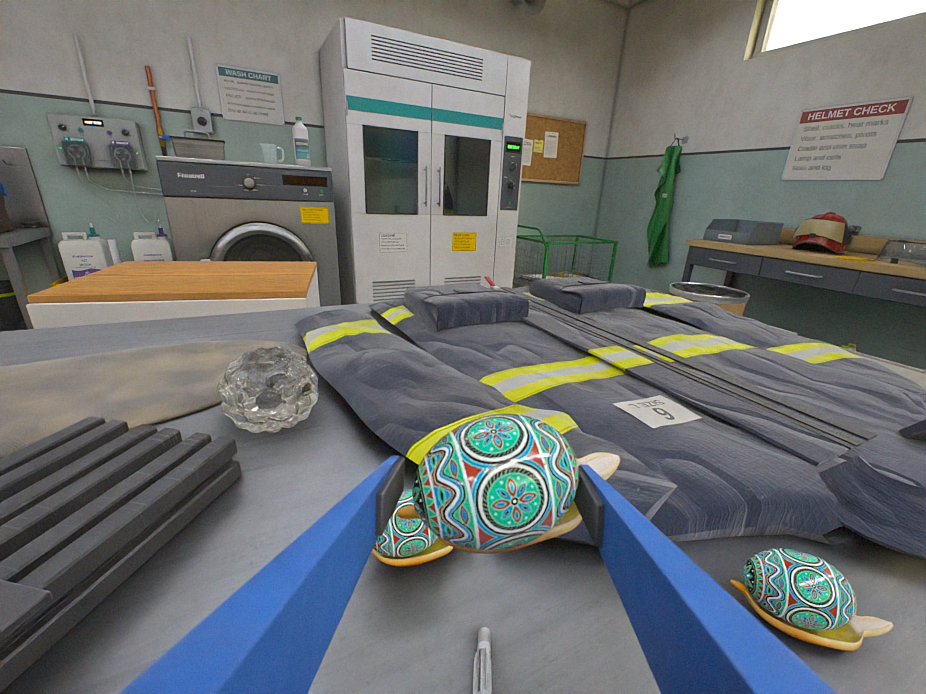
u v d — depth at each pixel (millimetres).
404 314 780
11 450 380
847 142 2469
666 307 931
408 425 399
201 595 262
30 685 212
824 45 2513
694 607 68
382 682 221
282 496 348
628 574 97
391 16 2847
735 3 2913
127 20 2274
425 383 500
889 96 2294
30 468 307
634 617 92
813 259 2198
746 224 2908
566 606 267
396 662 231
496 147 2771
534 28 3337
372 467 390
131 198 2530
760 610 256
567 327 713
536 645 243
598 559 303
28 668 219
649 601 85
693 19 3183
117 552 268
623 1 3573
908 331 2346
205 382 521
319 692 215
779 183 2814
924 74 2169
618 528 105
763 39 2868
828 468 368
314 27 2669
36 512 268
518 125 2794
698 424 434
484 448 125
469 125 2635
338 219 2839
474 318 702
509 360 579
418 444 379
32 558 236
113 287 1335
